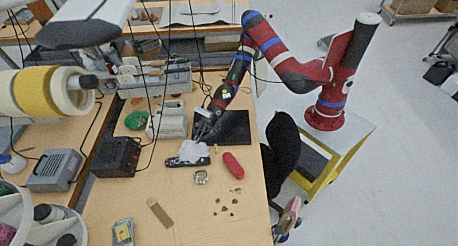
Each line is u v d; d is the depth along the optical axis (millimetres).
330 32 3388
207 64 1727
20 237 599
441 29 3306
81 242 848
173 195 1089
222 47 1806
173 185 1122
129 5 426
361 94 2523
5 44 1524
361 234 1619
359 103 2437
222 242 948
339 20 3607
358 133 1244
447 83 2431
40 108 420
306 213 1729
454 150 2021
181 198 1077
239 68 1265
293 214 1063
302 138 2176
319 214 1720
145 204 1066
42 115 438
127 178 1157
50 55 1687
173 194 1092
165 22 1508
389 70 2766
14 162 1180
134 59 1298
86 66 1334
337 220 1687
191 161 1153
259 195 1070
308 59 2982
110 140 1185
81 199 1879
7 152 1287
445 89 2468
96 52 1429
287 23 3619
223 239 955
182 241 957
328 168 1302
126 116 1437
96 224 1017
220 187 1104
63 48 342
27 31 1542
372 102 2438
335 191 1829
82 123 1415
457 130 2157
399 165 1951
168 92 1268
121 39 1511
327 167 1304
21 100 410
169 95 1546
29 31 1541
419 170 1913
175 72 1236
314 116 1282
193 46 1907
